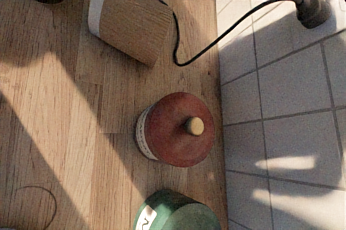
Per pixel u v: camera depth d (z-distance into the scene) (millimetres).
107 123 272
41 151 225
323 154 224
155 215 226
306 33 249
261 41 321
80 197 238
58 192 227
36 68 237
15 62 227
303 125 248
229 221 354
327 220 215
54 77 246
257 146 311
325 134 224
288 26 278
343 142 207
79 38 272
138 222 249
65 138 241
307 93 246
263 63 314
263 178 296
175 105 234
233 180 354
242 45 361
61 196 228
